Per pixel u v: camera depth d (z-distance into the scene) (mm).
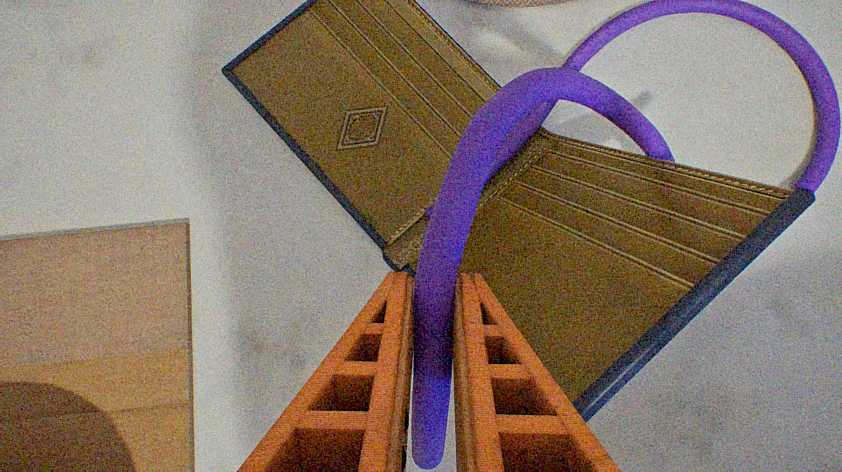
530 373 85
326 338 249
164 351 244
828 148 253
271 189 261
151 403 240
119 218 260
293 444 74
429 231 110
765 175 259
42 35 277
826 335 246
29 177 264
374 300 106
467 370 87
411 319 111
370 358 98
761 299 249
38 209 261
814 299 249
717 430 239
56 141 267
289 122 264
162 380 242
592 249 188
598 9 276
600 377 150
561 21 275
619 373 148
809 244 253
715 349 246
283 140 262
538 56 272
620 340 156
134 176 264
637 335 154
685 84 268
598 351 158
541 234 208
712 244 162
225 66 268
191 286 254
